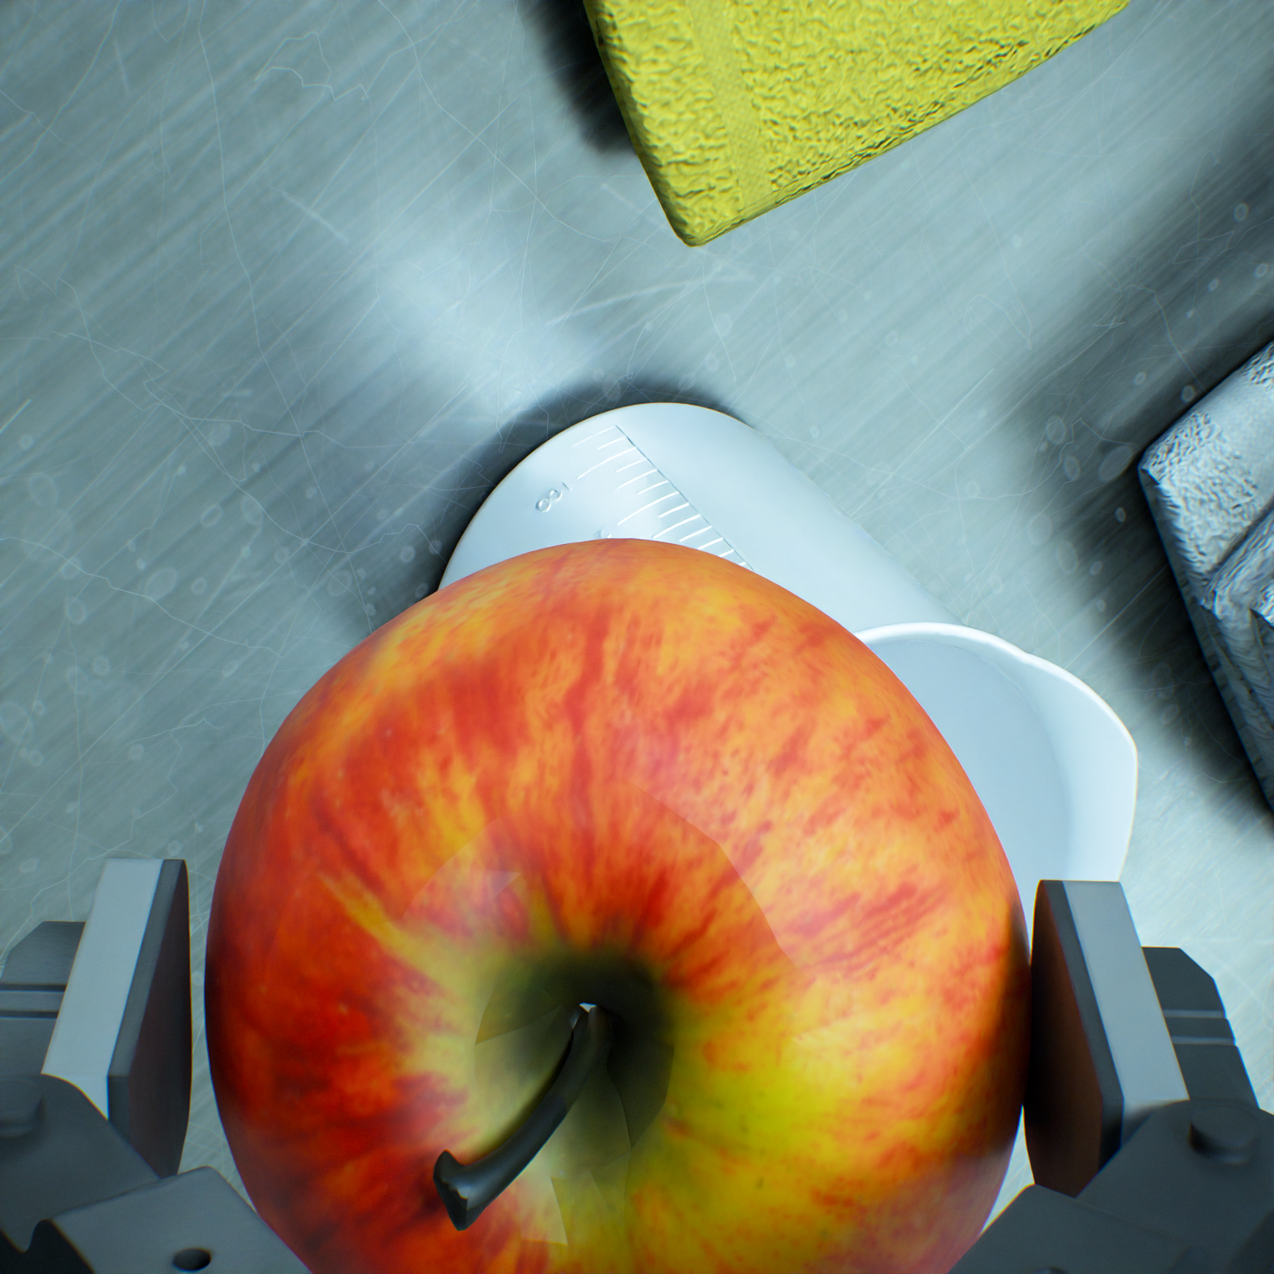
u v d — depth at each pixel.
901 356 0.609
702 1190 0.255
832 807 0.258
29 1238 0.217
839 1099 0.254
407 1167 0.257
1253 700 0.652
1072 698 0.519
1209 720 0.673
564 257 0.572
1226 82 0.616
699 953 0.255
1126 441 0.638
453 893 0.256
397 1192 0.258
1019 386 0.622
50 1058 0.240
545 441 0.584
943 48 0.554
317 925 0.259
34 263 0.533
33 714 0.563
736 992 0.254
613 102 0.565
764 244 0.588
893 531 0.623
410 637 0.272
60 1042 0.242
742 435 0.578
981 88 0.561
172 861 0.269
